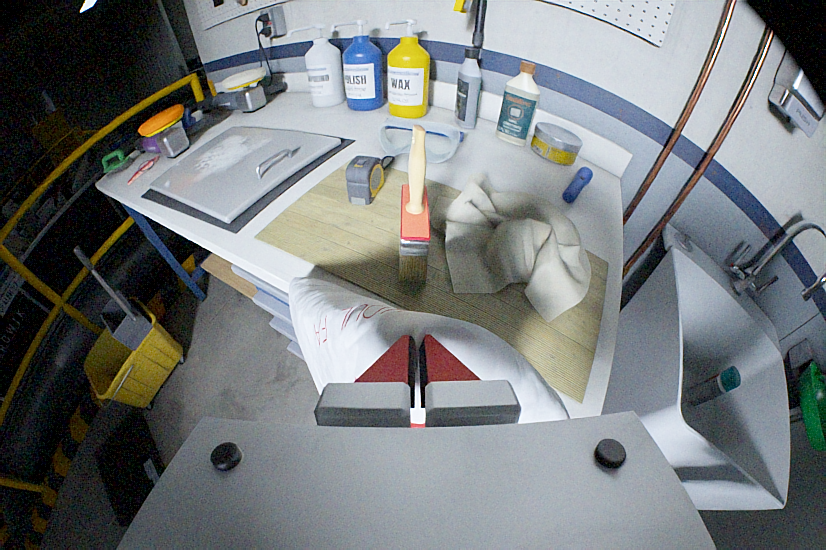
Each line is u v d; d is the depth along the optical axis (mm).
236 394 1226
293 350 744
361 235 388
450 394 63
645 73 266
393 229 391
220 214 406
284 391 1231
